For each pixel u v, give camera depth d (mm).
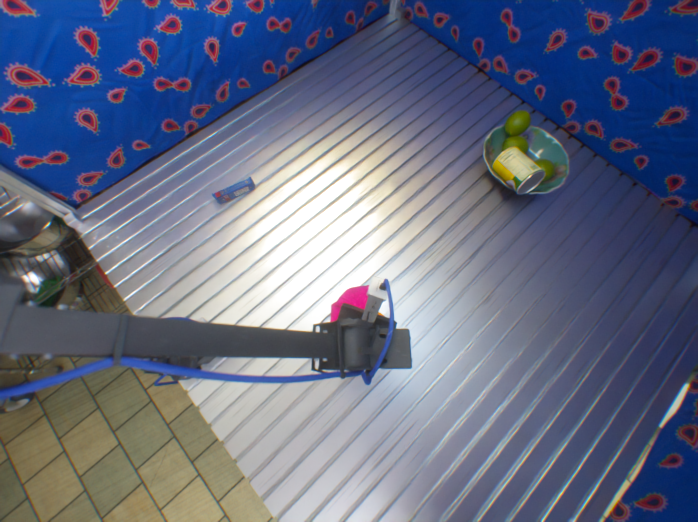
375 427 655
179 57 731
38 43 548
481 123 944
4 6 488
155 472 1330
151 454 1353
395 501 611
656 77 711
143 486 1311
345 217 824
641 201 875
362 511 604
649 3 642
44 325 207
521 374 697
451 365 711
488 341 721
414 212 833
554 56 838
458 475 628
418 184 864
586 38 759
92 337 224
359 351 407
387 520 600
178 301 741
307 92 972
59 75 601
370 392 679
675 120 732
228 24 757
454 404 674
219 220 814
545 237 816
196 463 1345
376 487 618
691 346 726
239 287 753
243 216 819
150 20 639
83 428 1381
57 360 1477
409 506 608
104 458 1343
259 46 854
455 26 992
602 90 808
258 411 672
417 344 716
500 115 956
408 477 625
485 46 964
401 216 828
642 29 677
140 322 248
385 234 809
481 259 791
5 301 196
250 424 652
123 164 828
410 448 643
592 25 735
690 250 812
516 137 837
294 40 928
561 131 940
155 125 813
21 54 540
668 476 584
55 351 208
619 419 669
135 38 647
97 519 1268
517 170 741
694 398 665
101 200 827
